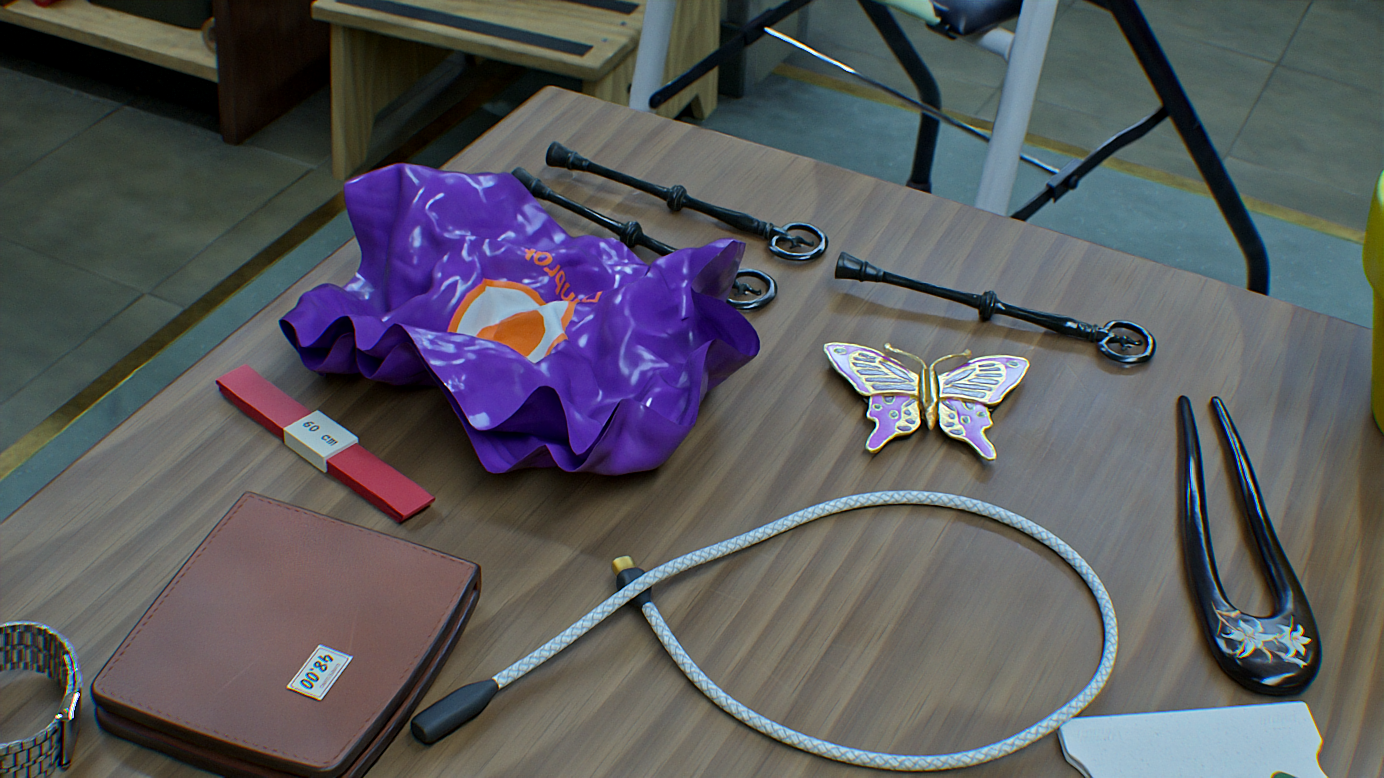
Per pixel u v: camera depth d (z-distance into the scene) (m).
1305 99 2.804
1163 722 0.638
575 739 0.628
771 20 2.018
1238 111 2.757
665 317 0.790
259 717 0.602
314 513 0.684
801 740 0.626
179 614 0.637
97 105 2.626
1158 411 0.789
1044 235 0.897
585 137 0.952
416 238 0.795
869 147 2.605
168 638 0.628
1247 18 3.026
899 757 0.621
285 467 0.735
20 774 0.584
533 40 2.280
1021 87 1.625
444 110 2.640
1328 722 0.645
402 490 0.718
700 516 0.723
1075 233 2.451
